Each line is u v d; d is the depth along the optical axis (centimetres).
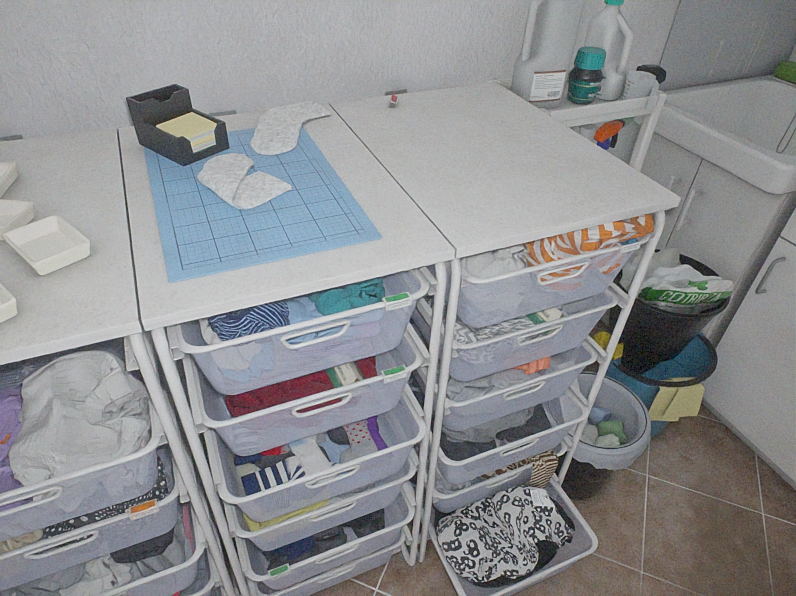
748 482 171.6
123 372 90.8
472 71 145.5
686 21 162.7
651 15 157.1
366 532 130.1
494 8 137.5
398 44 133.4
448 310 89.6
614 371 167.8
